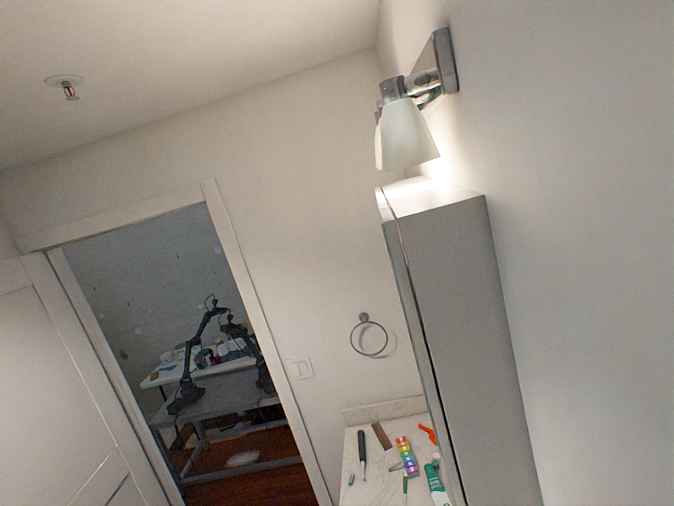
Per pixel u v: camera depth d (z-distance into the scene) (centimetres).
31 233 158.8
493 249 46.8
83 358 165.6
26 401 138.0
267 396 246.1
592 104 20.7
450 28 41.9
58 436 146.2
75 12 62.8
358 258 149.7
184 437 342.8
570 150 23.9
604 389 27.8
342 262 150.7
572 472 39.9
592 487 35.6
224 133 140.7
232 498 256.7
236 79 120.4
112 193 150.9
